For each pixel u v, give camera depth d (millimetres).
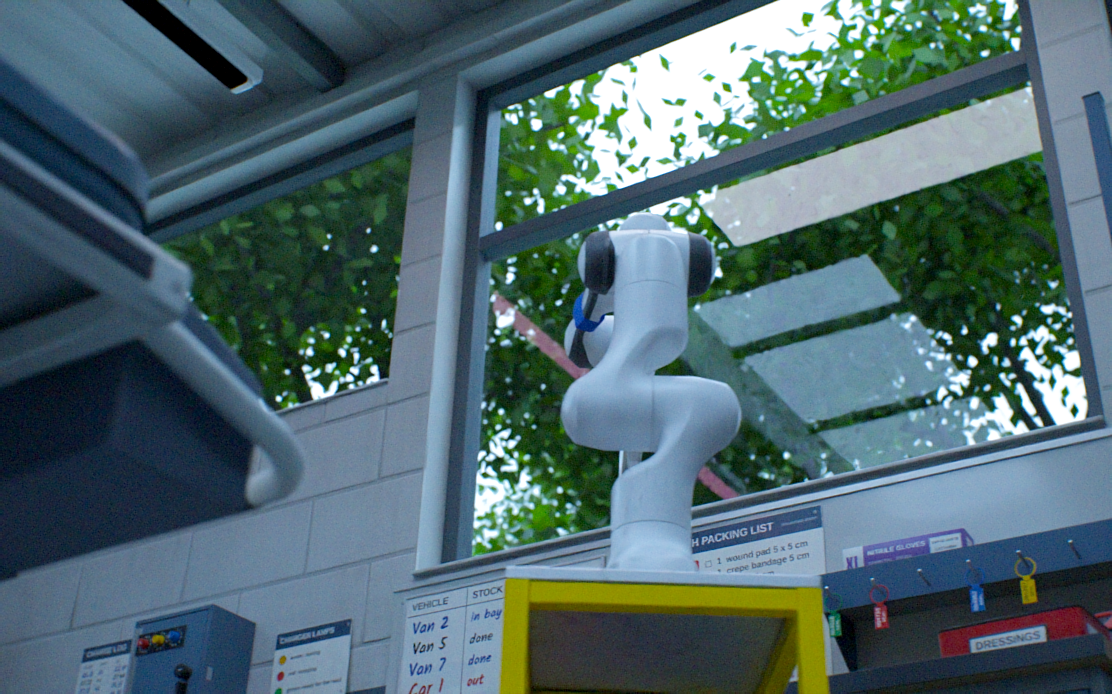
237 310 8415
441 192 4325
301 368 8999
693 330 7681
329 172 4909
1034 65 3510
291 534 4000
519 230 4216
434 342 4042
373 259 7970
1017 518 2867
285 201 8126
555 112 8341
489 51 4505
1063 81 3322
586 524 9492
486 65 4510
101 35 4769
